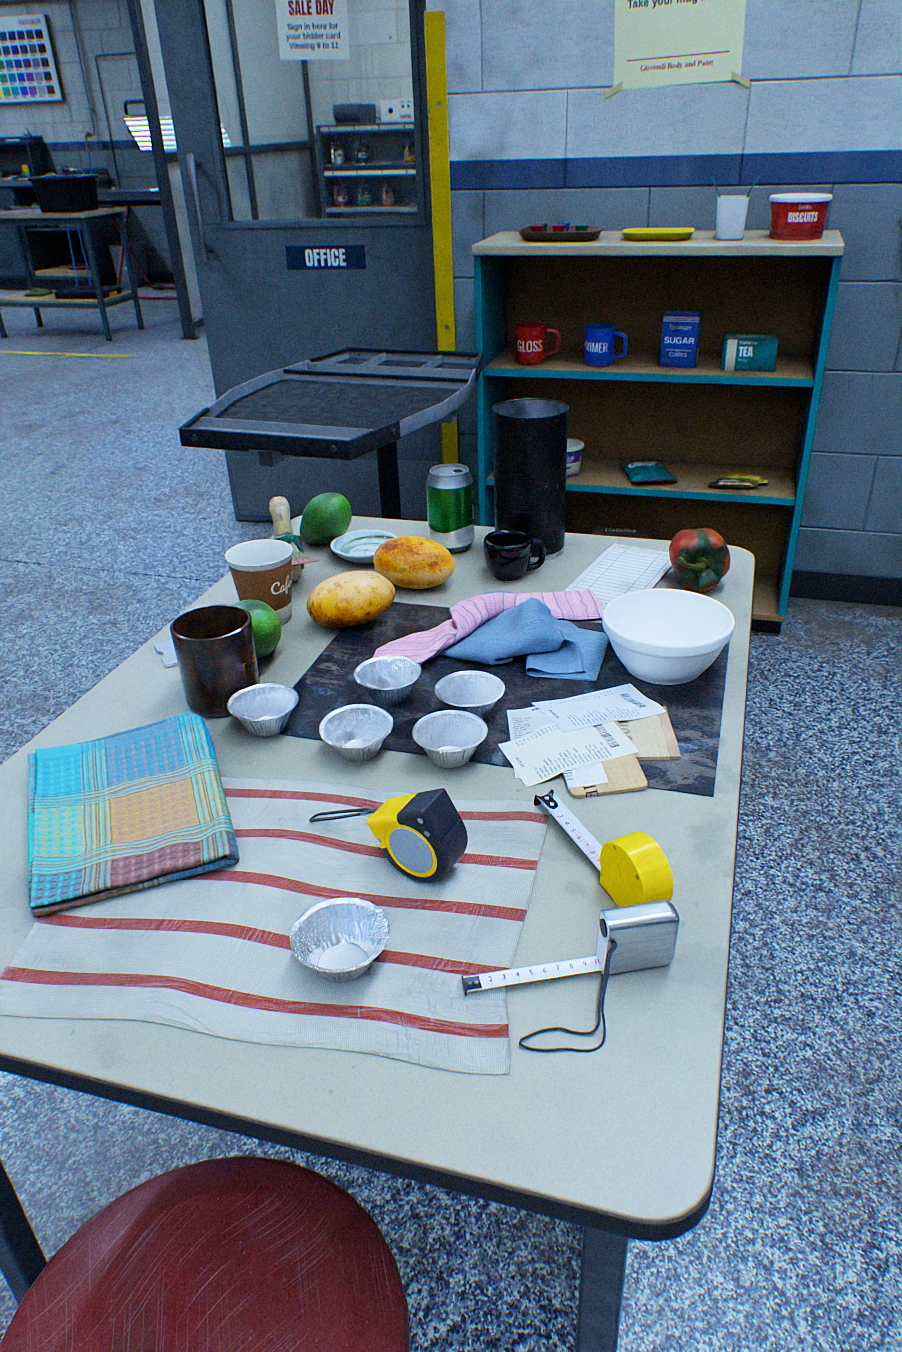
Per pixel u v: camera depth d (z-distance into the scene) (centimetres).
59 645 276.0
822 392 257.0
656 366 247.5
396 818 75.5
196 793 86.7
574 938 72.5
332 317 312.0
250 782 90.7
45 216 631.0
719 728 95.9
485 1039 64.7
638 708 98.3
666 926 67.3
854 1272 121.5
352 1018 66.6
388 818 76.1
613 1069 62.5
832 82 223.2
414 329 309.2
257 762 93.7
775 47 222.9
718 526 281.7
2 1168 90.8
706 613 107.5
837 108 225.4
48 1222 130.5
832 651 258.2
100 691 106.5
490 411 264.0
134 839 81.9
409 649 110.5
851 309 245.3
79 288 684.2
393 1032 65.4
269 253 305.4
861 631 267.4
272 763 93.5
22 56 828.9
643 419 272.4
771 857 188.7
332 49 275.2
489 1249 125.5
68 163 868.9
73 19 805.9
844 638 264.2
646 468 261.1
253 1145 139.3
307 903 76.5
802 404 258.4
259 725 95.4
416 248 296.7
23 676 261.1
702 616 107.9
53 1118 144.2
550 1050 63.7
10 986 70.1
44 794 87.7
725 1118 140.5
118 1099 63.8
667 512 283.9
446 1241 126.6
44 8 808.1
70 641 278.0
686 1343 115.2
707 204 242.7
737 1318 117.4
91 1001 68.6
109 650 272.4
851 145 228.2
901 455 259.4
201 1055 64.5
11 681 258.9
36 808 85.3
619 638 100.9
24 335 693.6
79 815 85.0
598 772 89.3
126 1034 66.2
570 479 264.6
